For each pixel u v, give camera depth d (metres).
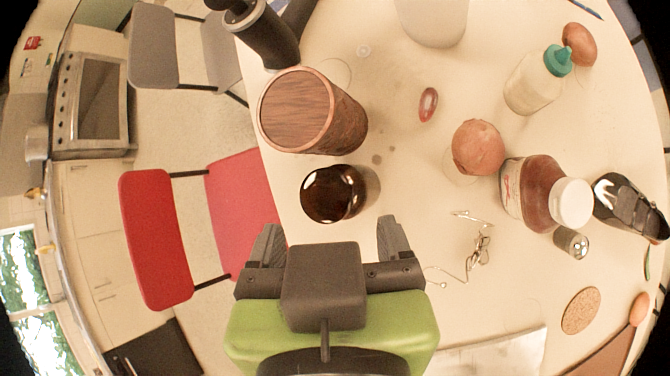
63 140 1.076
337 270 0.104
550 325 0.306
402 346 0.093
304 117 0.281
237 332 0.100
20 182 0.926
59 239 0.999
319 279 0.100
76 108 1.182
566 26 0.221
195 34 1.504
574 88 0.269
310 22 0.421
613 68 0.217
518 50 0.302
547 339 0.306
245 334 0.100
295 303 0.091
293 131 0.287
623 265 0.236
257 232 0.847
